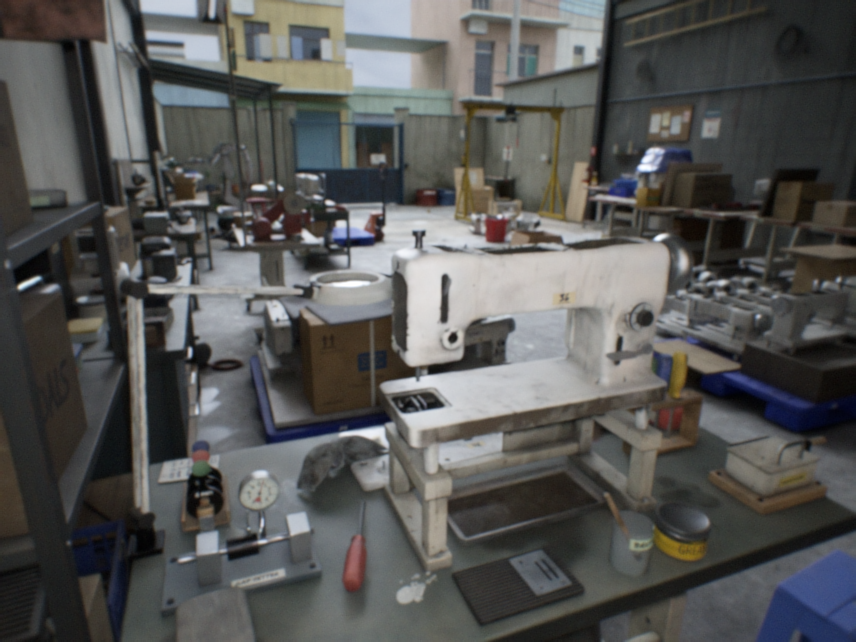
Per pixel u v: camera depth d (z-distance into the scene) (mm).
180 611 704
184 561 787
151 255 2524
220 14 3713
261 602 778
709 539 915
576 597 793
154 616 753
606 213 7886
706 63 8460
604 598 792
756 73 7724
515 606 764
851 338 3217
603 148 10815
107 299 1515
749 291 3887
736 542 909
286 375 3098
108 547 1824
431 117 14572
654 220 6635
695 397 1170
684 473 1104
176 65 8062
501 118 10988
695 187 6419
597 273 874
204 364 3697
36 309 965
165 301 2028
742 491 1013
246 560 840
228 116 12827
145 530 862
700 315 3729
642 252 887
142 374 806
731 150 8207
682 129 8985
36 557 827
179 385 1878
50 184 2800
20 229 921
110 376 1442
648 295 908
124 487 2058
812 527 948
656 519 891
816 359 2977
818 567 1304
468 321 811
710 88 8396
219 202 13273
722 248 7093
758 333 3538
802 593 1226
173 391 1759
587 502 1001
